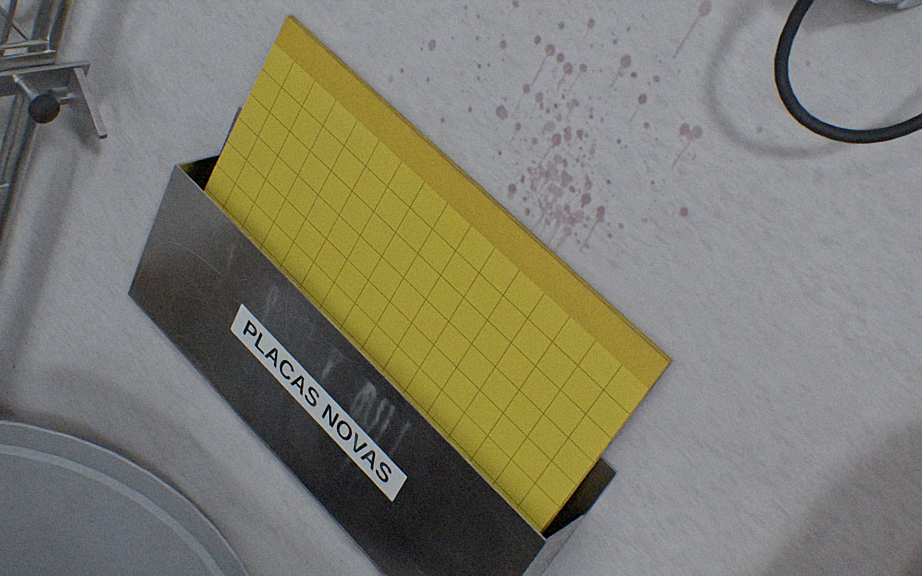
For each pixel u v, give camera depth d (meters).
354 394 1.025
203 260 1.099
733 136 0.826
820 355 0.826
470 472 0.968
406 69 0.977
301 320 1.042
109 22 1.178
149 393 1.279
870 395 0.811
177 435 1.267
